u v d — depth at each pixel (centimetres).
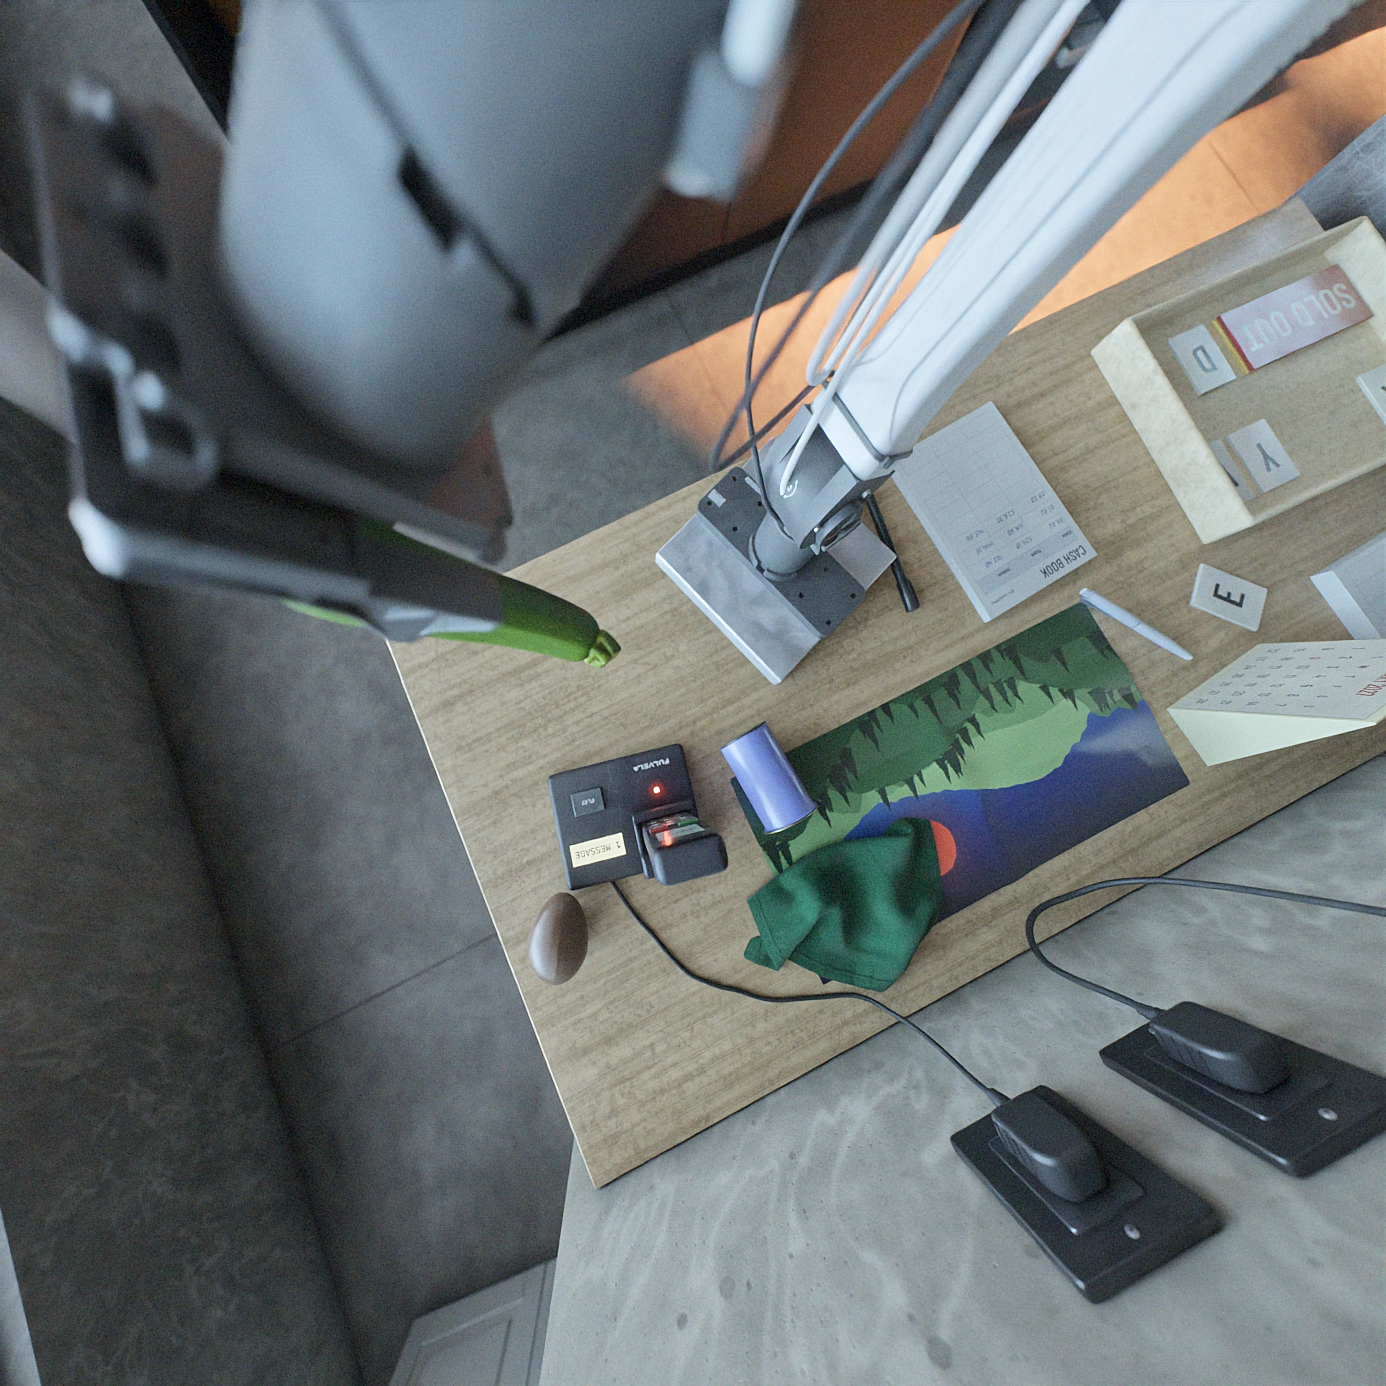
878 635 42.8
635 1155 37.5
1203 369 44.8
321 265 7.1
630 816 38.7
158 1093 86.5
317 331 7.9
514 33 5.1
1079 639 42.5
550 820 40.9
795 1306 24.2
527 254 7.1
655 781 39.1
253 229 7.2
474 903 112.3
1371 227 43.9
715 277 133.8
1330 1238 18.2
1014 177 17.0
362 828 114.7
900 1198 26.6
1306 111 139.6
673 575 42.5
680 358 130.6
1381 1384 15.0
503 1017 109.0
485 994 109.6
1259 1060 22.5
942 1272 22.7
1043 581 42.5
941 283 19.7
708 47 5.4
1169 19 13.4
